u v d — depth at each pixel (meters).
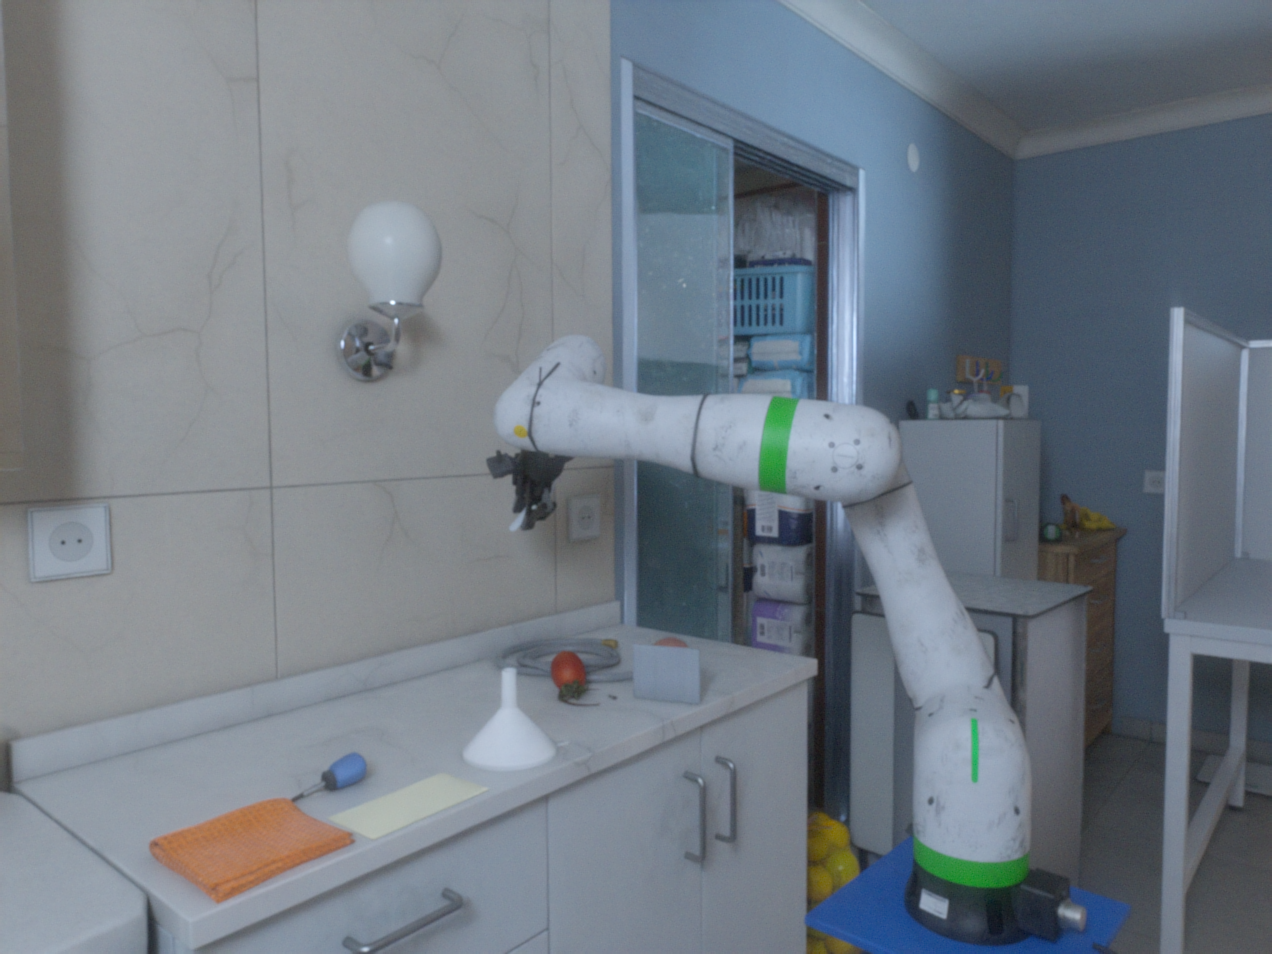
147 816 1.013
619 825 1.279
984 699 1.157
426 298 1.575
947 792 1.063
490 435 1.697
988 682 1.221
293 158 1.378
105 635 1.199
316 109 1.404
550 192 1.795
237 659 1.338
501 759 1.145
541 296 1.786
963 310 3.509
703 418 1.136
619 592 1.997
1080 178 3.722
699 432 1.134
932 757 1.078
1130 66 3.079
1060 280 3.791
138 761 1.180
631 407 1.178
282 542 1.386
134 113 1.204
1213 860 2.662
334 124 1.429
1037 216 3.836
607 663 1.599
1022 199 3.872
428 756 1.191
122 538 1.211
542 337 1.792
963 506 2.955
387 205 1.359
